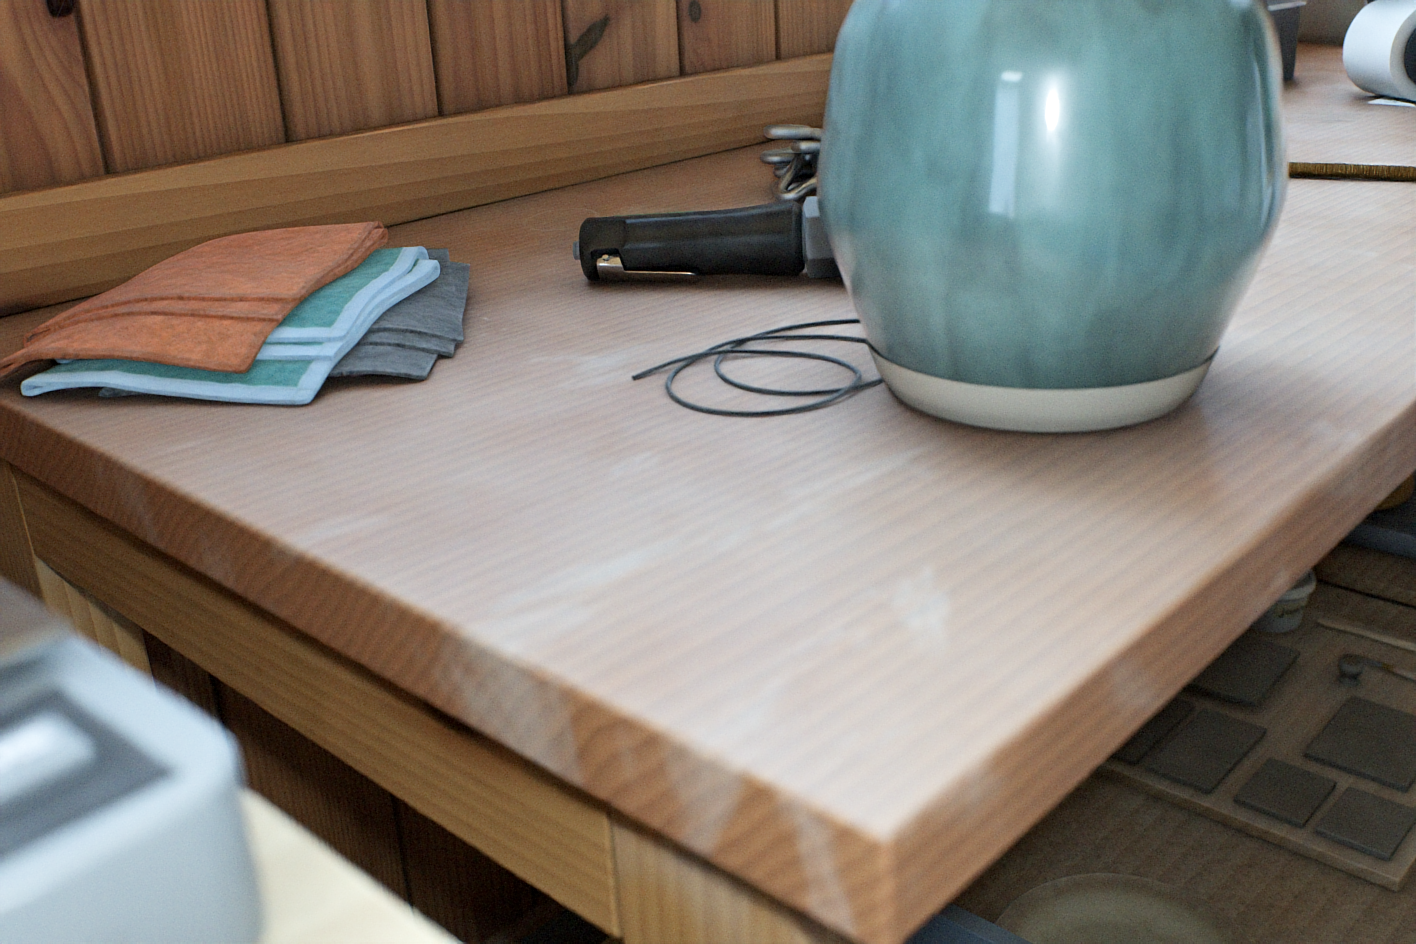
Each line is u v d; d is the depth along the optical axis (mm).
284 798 923
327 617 416
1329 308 599
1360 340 555
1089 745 336
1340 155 940
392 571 398
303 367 557
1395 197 806
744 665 339
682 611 367
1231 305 460
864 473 450
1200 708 1296
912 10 432
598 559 399
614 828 378
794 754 302
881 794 287
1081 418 464
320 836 952
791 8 1114
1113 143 411
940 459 458
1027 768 313
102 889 164
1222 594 381
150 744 183
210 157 776
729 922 354
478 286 708
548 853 407
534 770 398
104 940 166
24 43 694
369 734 466
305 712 498
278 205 802
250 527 436
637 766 326
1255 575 398
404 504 444
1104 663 333
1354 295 616
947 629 351
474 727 375
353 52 835
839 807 284
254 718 891
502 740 366
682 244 678
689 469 460
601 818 381
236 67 782
